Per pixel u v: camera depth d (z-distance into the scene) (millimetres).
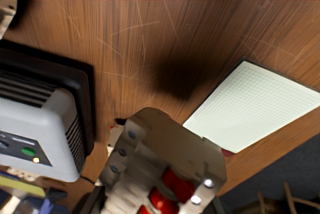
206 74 237
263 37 190
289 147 318
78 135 276
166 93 275
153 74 253
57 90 213
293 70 211
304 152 1555
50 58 266
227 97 253
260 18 177
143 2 186
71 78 229
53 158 261
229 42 200
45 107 195
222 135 320
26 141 229
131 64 247
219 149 160
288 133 291
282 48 194
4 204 1742
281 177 1947
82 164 344
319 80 214
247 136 309
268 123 276
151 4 186
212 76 237
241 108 264
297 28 178
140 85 273
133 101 303
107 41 227
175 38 208
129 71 257
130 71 256
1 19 180
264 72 214
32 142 229
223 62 219
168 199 112
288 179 1952
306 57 197
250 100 250
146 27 205
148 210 118
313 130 276
